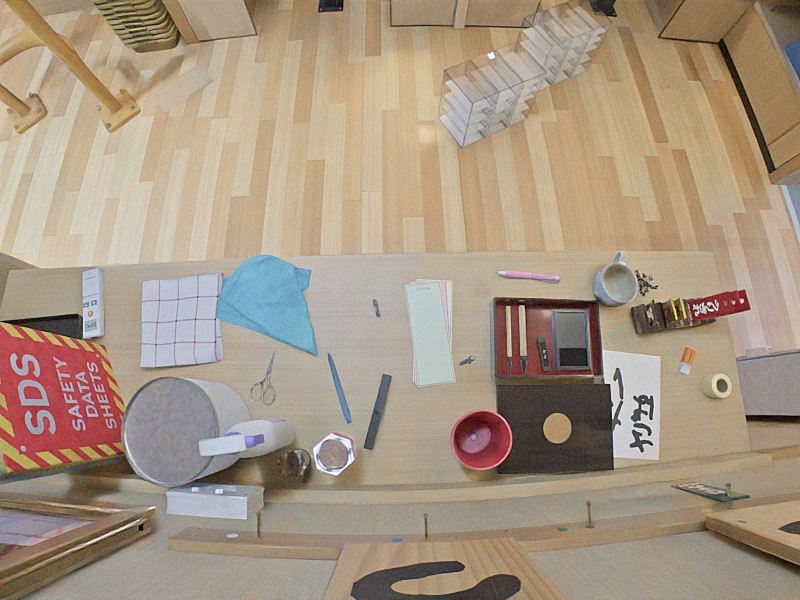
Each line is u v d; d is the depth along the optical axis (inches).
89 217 73.35
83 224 72.96
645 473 26.63
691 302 30.61
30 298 32.71
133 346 31.48
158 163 76.30
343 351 31.32
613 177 74.31
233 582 13.76
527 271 32.88
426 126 77.36
